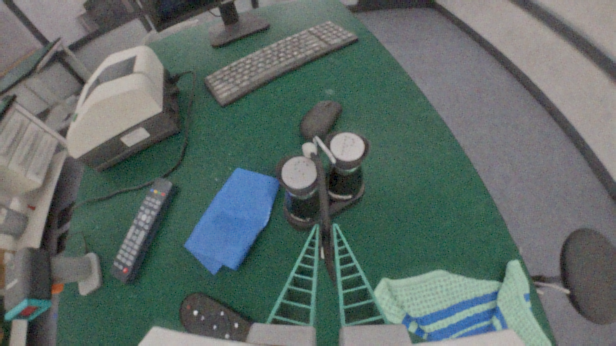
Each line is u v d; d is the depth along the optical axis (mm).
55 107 1852
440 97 1499
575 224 942
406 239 323
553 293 810
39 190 1250
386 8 2233
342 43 558
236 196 369
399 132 416
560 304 776
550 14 1043
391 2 2170
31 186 1097
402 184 366
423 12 2187
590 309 372
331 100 473
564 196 1032
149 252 354
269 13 732
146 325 295
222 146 445
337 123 441
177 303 310
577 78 1040
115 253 358
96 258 345
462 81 1569
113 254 357
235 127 465
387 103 455
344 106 461
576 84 1060
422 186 360
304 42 564
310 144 254
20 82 1111
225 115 487
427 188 357
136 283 329
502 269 278
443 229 322
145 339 56
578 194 1019
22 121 996
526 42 1340
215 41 647
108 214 400
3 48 2637
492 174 1173
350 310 86
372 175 380
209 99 522
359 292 97
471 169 363
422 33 1946
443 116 1413
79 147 370
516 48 1453
